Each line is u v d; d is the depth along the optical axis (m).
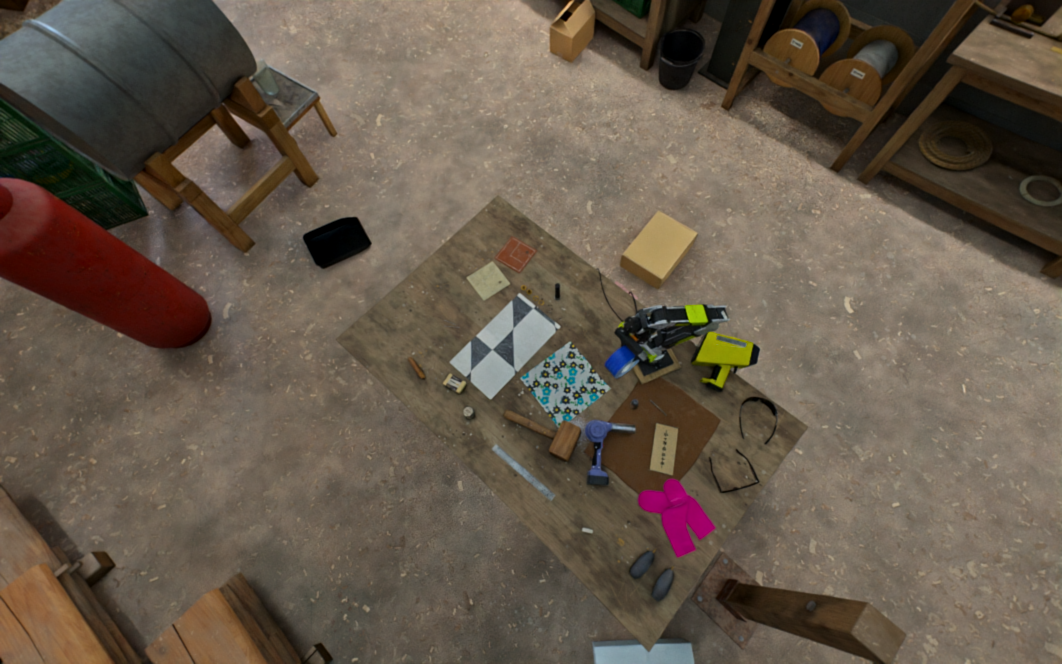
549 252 2.592
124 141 2.721
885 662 1.532
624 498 2.149
